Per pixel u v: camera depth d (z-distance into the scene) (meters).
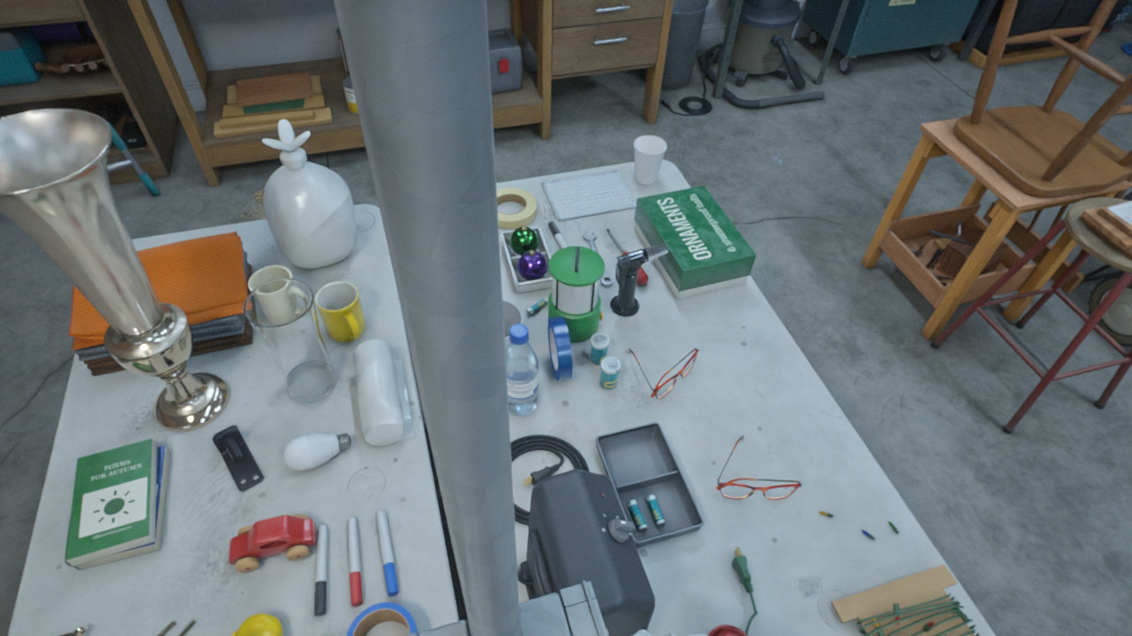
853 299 2.498
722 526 1.109
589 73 2.983
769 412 1.261
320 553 1.046
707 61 3.605
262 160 2.973
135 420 1.215
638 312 1.422
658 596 1.031
